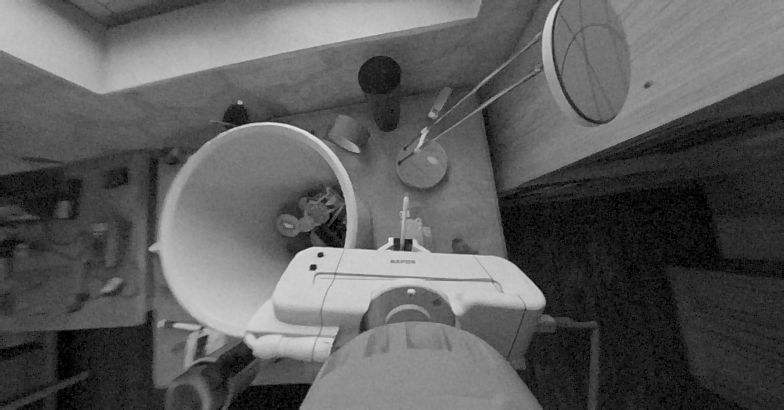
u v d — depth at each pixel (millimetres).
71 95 405
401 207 487
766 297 794
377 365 57
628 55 151
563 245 1234
